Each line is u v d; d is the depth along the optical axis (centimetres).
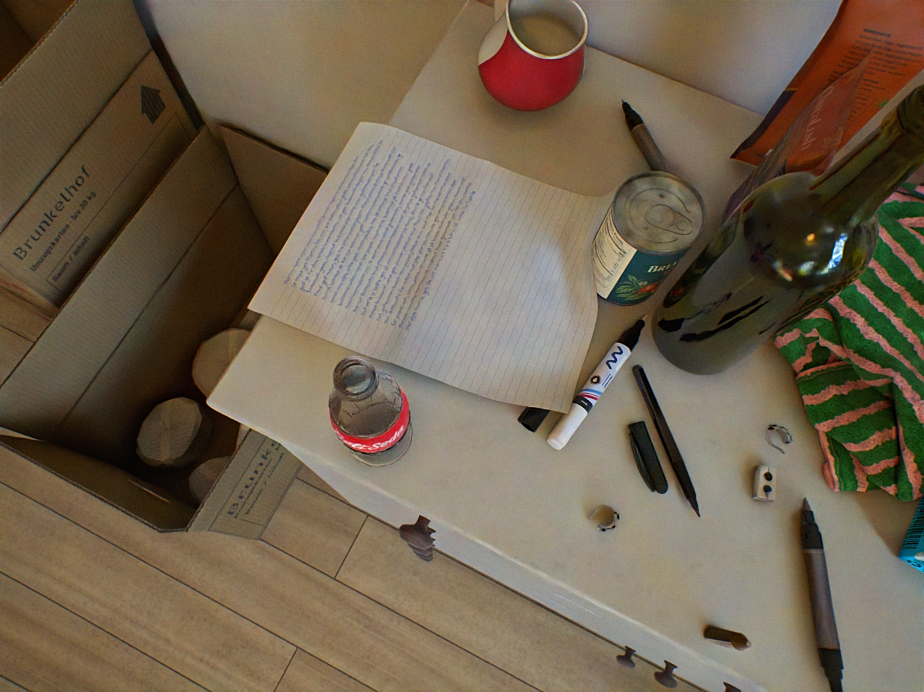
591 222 56.6
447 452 50.4
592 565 47.9
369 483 49.6
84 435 120.2
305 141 111.1
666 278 56.0
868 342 48.6
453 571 137.3
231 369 52.3
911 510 49.9
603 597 47.2
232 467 97.3
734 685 73.0
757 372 53.3
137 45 96.6
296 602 134.6
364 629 133.2
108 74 93.8
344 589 135.6
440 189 58.3
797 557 48.5
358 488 77.6
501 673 131.2
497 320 53.2
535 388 51.2
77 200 99.2
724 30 58.3
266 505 131.7
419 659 131.6
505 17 53.7
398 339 52.7
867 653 46.5
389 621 133.8
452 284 54.2
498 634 133.5
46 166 91.0
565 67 54.0
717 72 62.4
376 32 79.4
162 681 129.2
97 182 101.4
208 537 138.4
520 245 55.5
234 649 131.4
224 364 141.9
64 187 95.8
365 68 86.4
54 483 141.4
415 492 49.4
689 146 60.6
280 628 132.9
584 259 54.9
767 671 45.9
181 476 141.9
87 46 87.5
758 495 49.0
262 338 53.2
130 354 122.0
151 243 114.1
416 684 130.1
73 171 96.1
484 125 60.8
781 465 50.8
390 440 41.3
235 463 97.9
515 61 54.0
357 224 56.9
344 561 137.5
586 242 55.9
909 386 46.5
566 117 61.4
